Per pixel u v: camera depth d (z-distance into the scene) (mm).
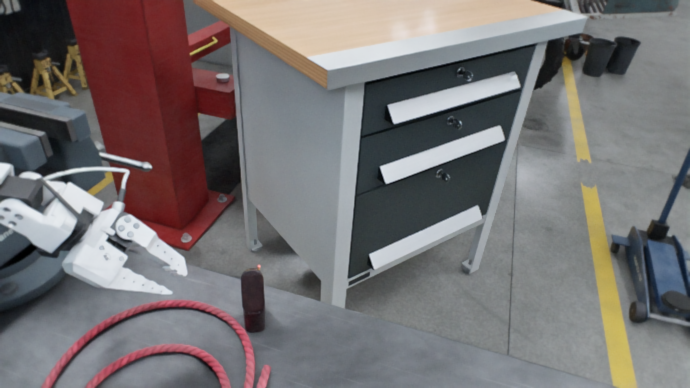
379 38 1138
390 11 1337
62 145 638
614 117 3280
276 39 1097
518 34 1258
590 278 1986
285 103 1354
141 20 1561
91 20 1621
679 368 1649
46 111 612
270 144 1523
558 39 2298
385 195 1361
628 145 2959
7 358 532
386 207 1394
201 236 2061
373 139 1214
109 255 444
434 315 1781
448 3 1445
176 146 1890
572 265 2044
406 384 533
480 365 558
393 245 1509
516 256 2071
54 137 617
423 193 1467
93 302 602
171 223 2064
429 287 1895
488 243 2131
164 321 584
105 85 1758
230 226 2130
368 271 1516
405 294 1858
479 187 1647
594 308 1852
